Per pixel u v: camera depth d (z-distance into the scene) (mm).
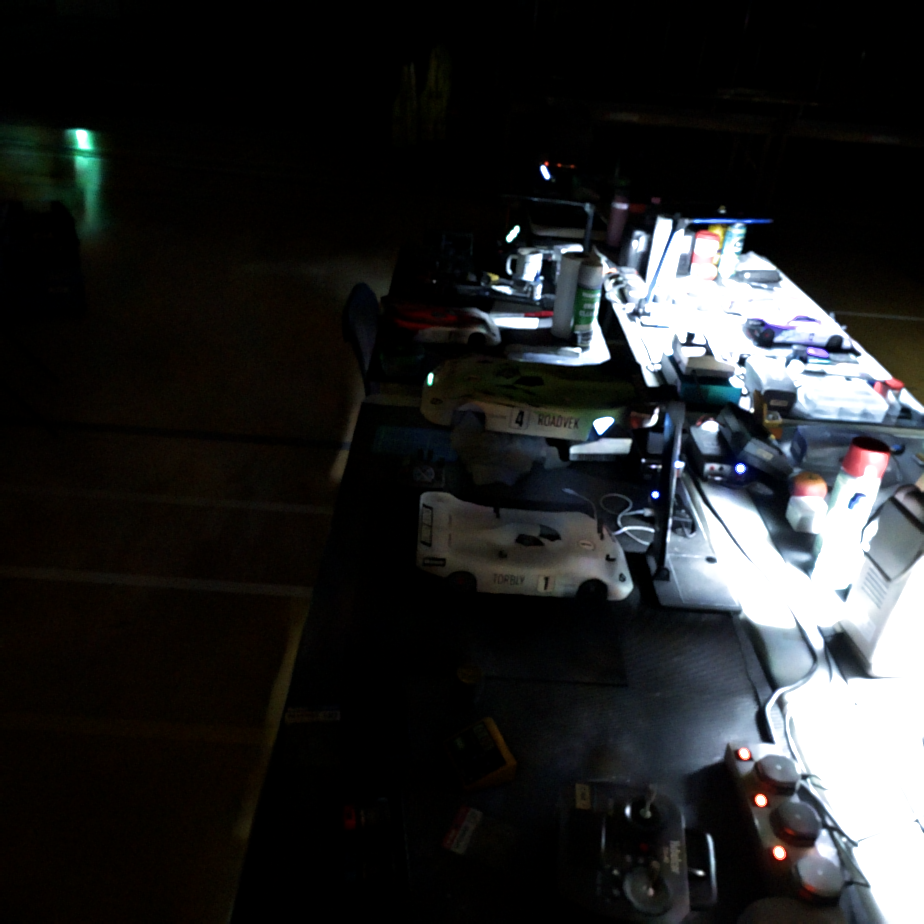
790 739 1146
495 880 936
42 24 18626
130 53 14894
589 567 1275
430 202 6912
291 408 3518
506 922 895
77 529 2675
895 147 12106
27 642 2227
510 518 1376
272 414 3458
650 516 1615
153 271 4883
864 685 1255
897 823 1044
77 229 5483
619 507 1635
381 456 1734
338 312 4541
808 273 5949
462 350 2263
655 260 2863
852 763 1128
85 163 7155
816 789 1101
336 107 11142
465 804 1019
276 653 2265
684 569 1452
